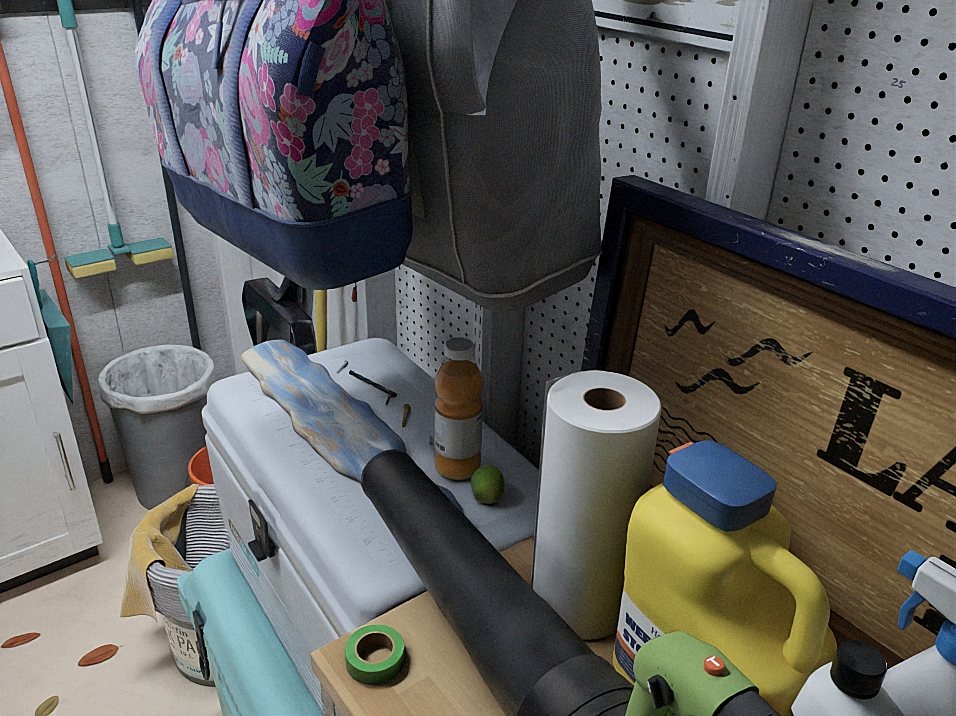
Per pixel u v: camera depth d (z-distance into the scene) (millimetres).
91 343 2414
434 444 1309
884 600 830
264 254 945
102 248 2321
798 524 890
